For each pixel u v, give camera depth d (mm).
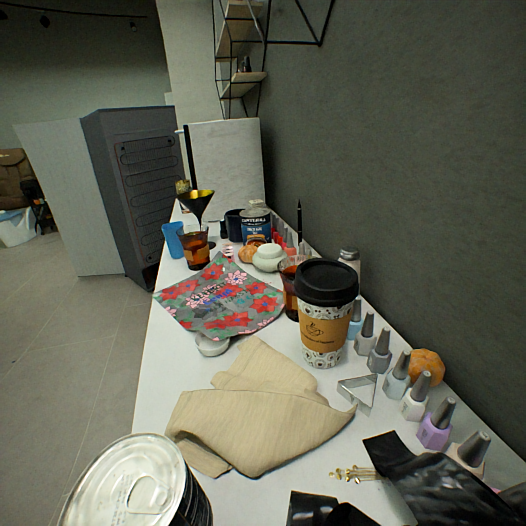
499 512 184
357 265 514
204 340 462
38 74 3926
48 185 1869
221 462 276
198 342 454
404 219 406
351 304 347
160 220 1914
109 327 1682
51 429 1042
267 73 897
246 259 711
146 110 1579
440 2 265
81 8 3729
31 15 3647
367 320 391
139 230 1810
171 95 3345
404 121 354
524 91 211
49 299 2039
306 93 638
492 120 238
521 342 250
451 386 355
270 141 1039
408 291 428
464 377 330
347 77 457
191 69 3031
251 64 1078
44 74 3944
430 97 301
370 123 430
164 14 2700
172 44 2849
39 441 999
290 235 697
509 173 234
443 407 251
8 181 3887
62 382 1271
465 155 275
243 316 527
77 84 4111
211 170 969
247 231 754
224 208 1049
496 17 222
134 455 193
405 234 411
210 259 767
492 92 233
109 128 1450
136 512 158
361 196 513
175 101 3160
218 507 241
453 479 200
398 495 239
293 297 471
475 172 268
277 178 1047
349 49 429
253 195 1056
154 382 391
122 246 2012
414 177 364
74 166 1807
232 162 975
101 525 155
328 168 621
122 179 1590
